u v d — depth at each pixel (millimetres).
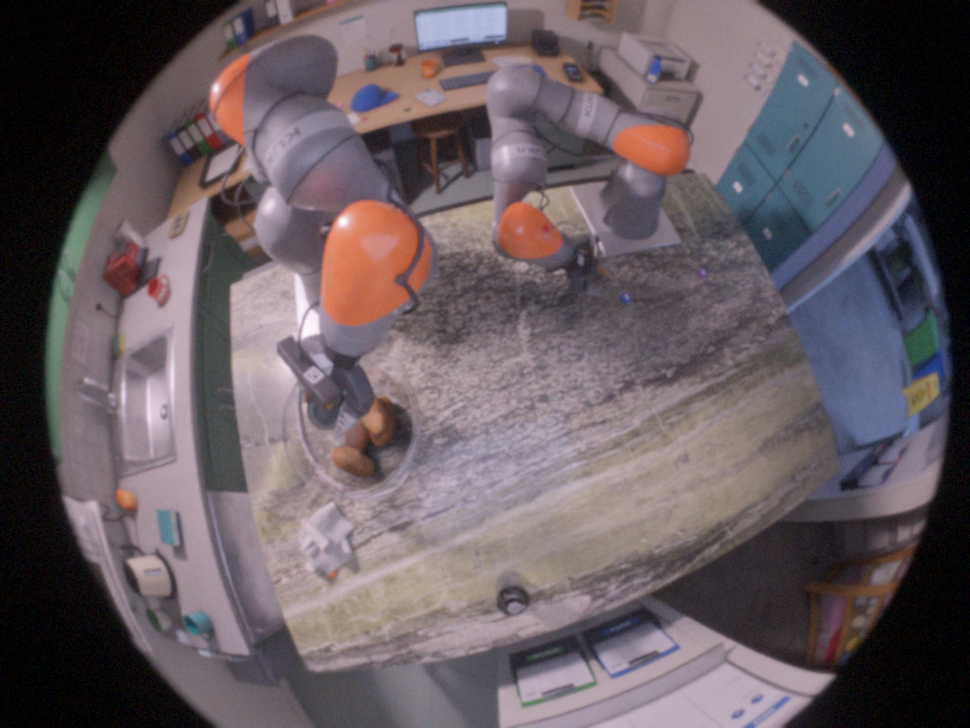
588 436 1029
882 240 2059
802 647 1483
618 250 1186
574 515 969
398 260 406
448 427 1030
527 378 1072
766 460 1009
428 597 900
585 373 1079
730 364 1096
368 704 1470
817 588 1491
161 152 1388
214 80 1280
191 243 1212
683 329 1124
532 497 982
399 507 967
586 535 954
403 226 402
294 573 899
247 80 338
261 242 747
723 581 1697
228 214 2023
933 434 668
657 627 1045
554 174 2415
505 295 1142
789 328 1141
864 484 1124
